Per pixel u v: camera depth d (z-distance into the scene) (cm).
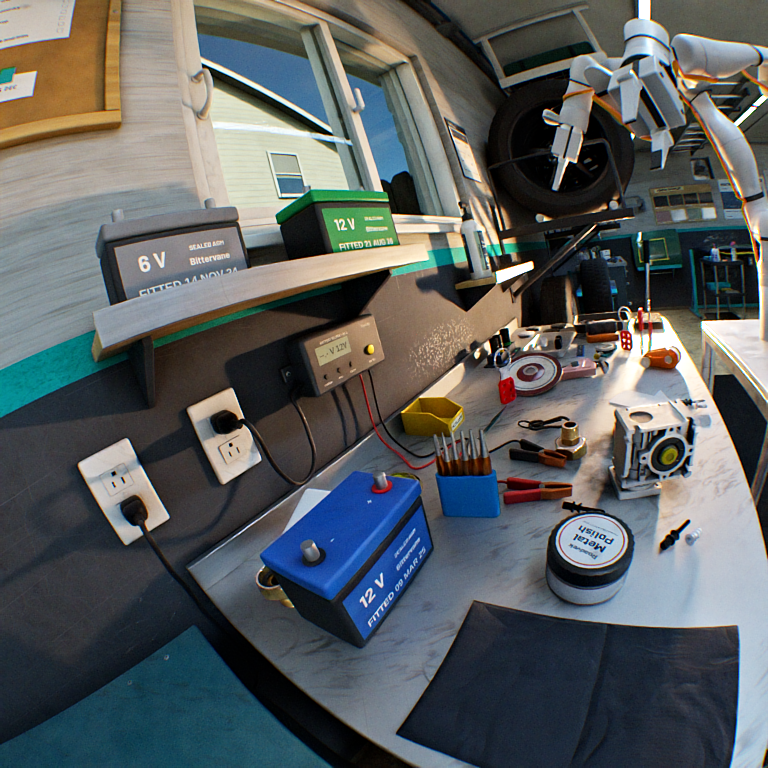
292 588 26.3
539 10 83.2
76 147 23.5
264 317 46.4
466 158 104.5
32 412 23.4
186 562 35.8
